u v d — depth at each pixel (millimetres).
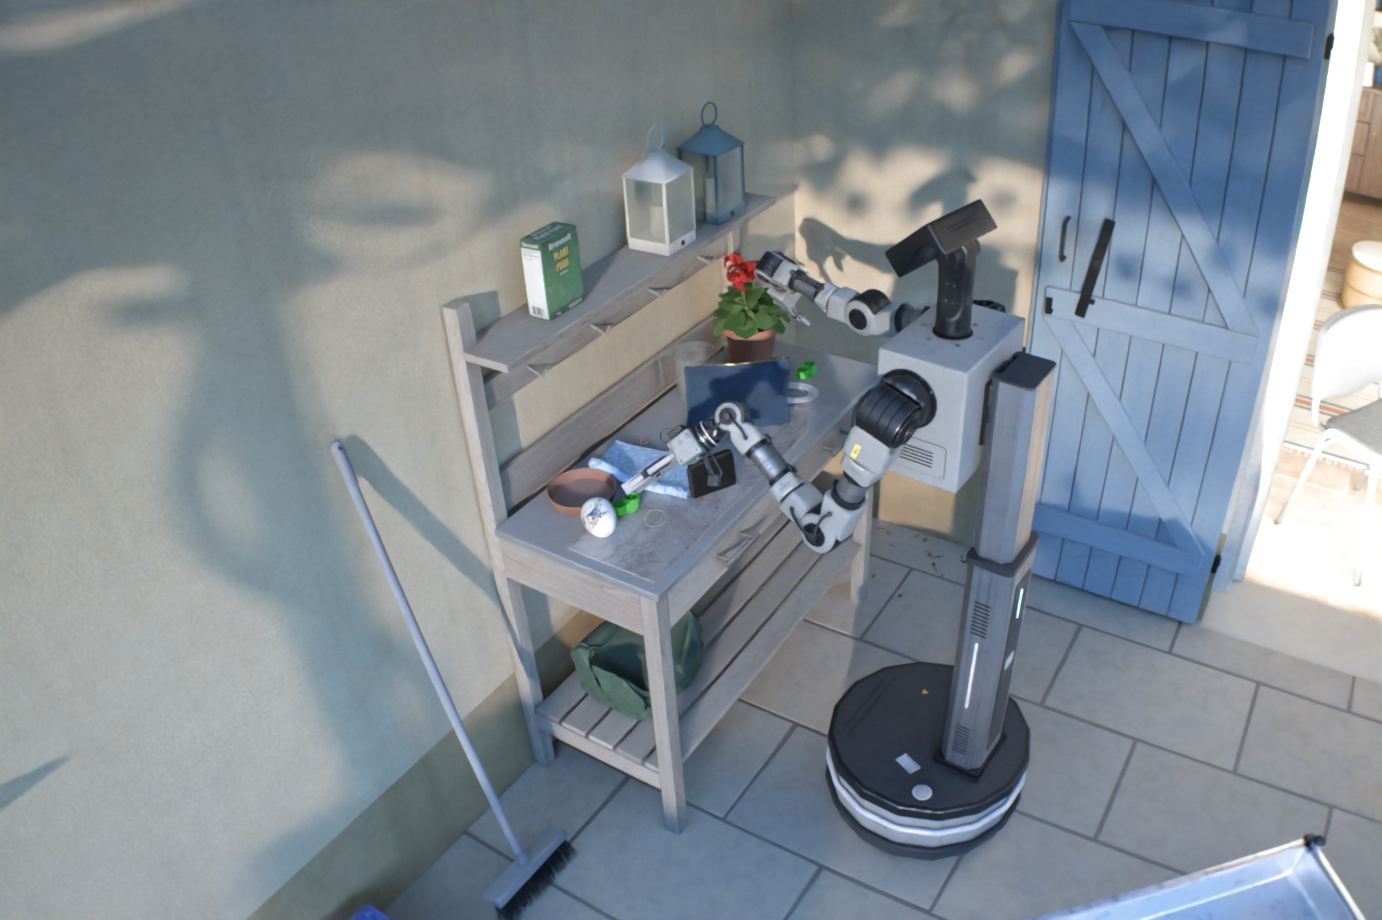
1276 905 1671
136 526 1688
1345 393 3477
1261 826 2597
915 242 1919
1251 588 3400
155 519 1719
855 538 3341
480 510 2487
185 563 1798
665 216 2533
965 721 2451
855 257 3372
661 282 2811
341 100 1813
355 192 1907
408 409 2194
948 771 2550
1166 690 3055
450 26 1975
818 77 3115
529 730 2891
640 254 2615
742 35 2862
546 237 2246
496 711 2757
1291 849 1681
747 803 2820
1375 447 3224
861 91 3062
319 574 2096
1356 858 2461
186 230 1622
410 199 2031
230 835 2040
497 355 2199
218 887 2039
